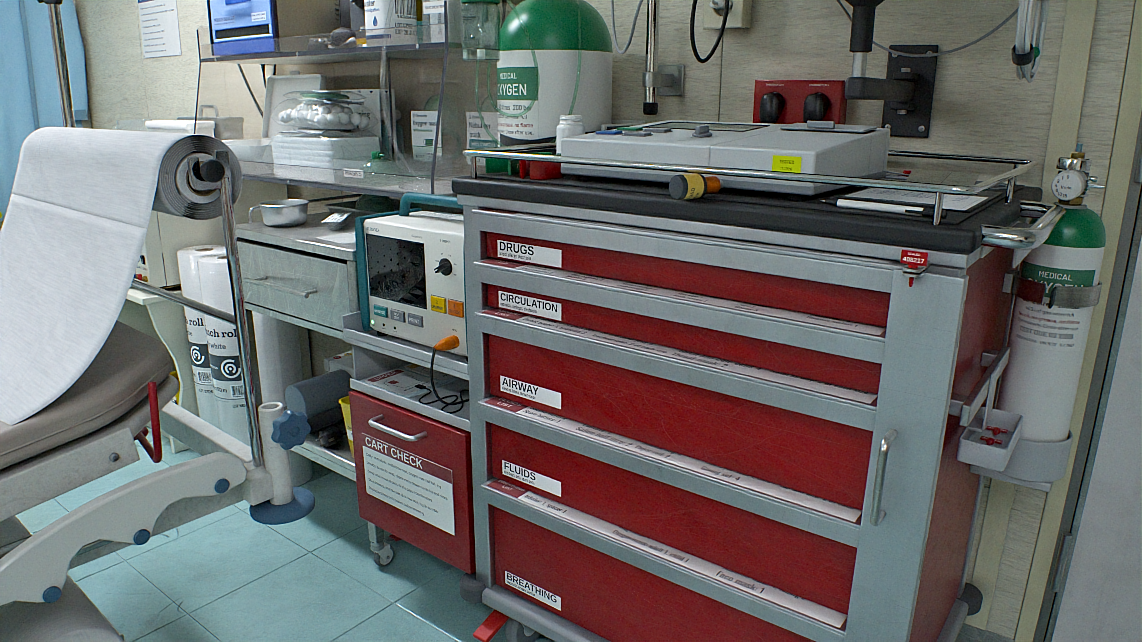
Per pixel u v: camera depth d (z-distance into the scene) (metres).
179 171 0.979
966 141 1.239
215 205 1.031
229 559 1.721
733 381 0.954
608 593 1.207
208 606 1.558
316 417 1.925
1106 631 1.262
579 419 1.164
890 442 0.813
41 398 0.924
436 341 1.359
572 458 1.191
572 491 1.206
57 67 1.369
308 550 1.764
